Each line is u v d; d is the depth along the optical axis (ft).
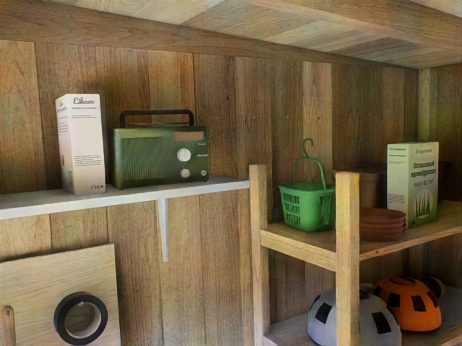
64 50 3.224
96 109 2.881
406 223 3.985
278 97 4.364
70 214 3.344
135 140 3.070
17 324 3.109
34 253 3.224
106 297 3.453
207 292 4.088
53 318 3.209
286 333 4.315
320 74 4.651
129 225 3.612
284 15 3.372
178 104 3.767
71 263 3.282
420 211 4.092
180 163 3.239
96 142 2.898
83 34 3.288
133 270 3.664
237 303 4.292
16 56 3.054
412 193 3.985
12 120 3.073
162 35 3.635
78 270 3.315
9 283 3.058
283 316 4.642
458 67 5.132
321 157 4.759
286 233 3.972
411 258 5.731
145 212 3.681
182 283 3.933
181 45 3.737
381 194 4.299
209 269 4.080
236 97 4.089
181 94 3.775
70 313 3.308
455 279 5.412
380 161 5.311
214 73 3.938
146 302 3.753
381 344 3.698
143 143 3.105
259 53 4.192
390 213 3.875
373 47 4.402
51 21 3.159
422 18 3.057
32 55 3.109
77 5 3.226
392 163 4.043
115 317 3.508
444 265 5.522
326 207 3.952
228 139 4.078
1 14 2.983
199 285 4.034
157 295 3.806
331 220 4.006
